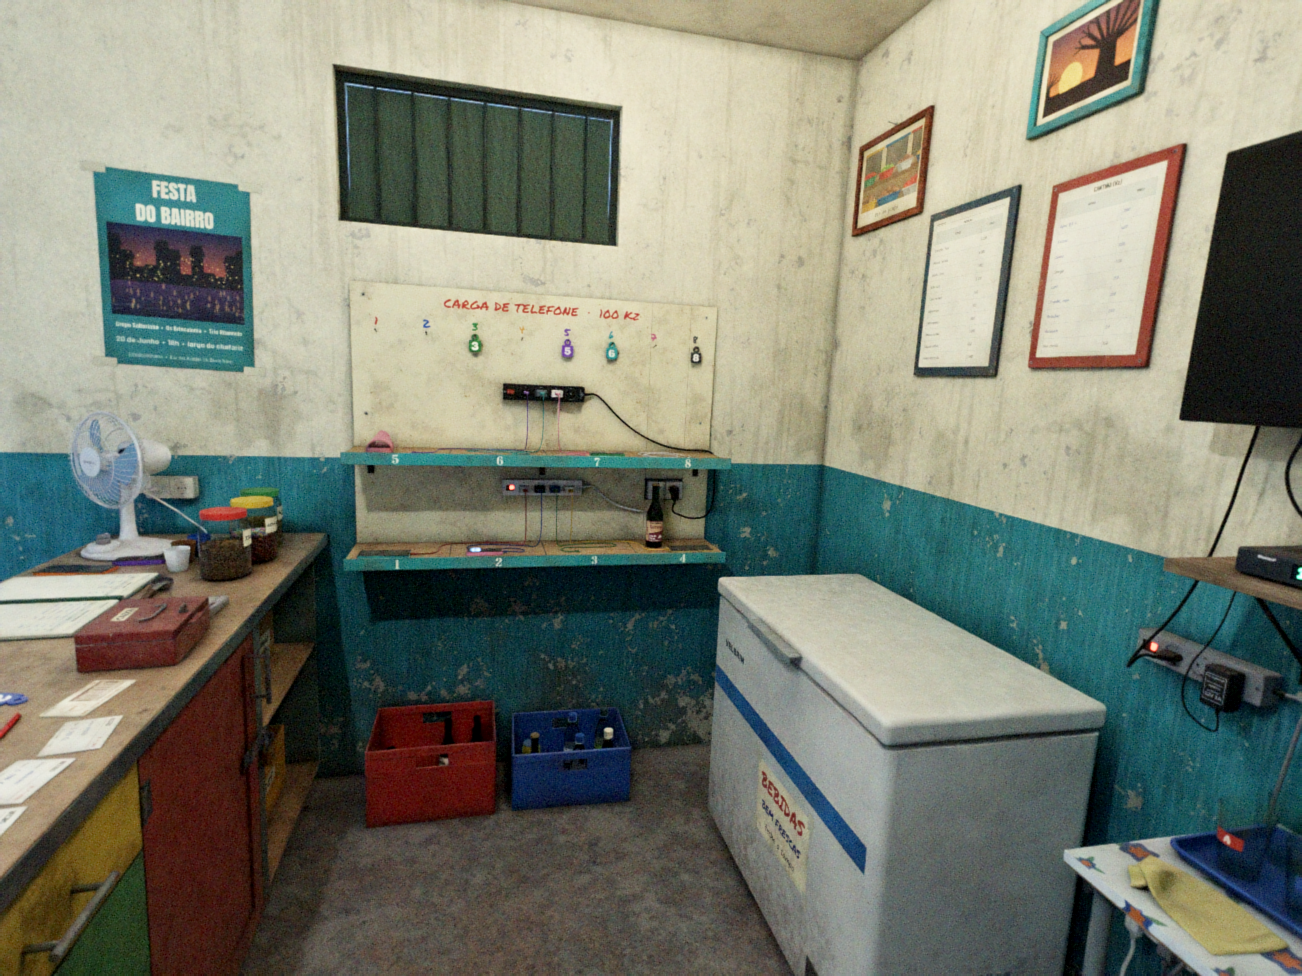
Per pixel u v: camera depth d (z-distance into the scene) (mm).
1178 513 1359
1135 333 1435
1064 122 1609
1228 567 1105
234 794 1538
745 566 2735
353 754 2498
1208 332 1196
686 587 2691
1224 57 1290
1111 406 1501
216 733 1428
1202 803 1318
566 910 1923
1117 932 1492
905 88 2228
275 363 2226
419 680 2508
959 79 1981
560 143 2388
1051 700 1431
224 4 2041
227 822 1498
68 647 1339
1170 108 1385
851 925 1435
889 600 2050
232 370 2200
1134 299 1438
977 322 1881
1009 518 1781
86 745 1007
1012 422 1773
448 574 2468
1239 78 1264
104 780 956
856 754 1414
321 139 2152
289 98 2116
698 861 2138
